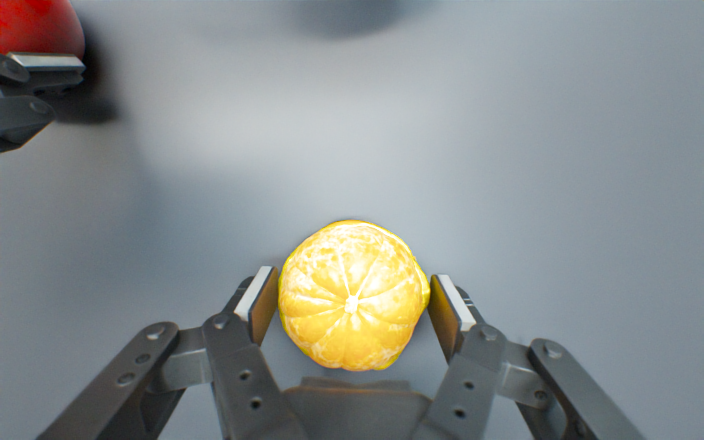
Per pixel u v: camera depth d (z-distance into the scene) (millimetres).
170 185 182
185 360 91
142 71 187
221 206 182
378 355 122
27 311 174
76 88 185
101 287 176
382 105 190
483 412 67
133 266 178
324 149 186
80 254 177
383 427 68
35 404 170
